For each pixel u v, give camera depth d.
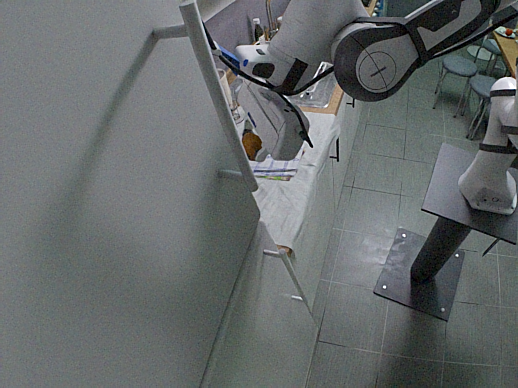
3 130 0.080
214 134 0.277
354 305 1.515
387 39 0.312
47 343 0.108
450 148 1.044
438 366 1.308
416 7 3.245
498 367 1.279
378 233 1.780
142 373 0.193
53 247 0.116
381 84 0.337
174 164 0.222
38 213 0.106
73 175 0.127
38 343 0.102
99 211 0.150
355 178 2.038
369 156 2.164
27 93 0.089
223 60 0.335
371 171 2.077
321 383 1.271
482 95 1.984
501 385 1.220
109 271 0.161
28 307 0.098
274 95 0.447
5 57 0.073
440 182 0.947
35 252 0.104
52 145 0.110
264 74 0.375
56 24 0.093
